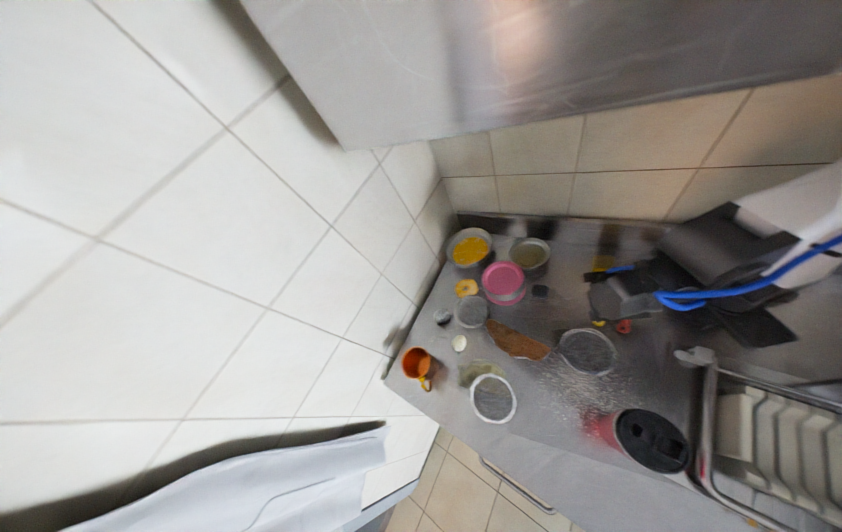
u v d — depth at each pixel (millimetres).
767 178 384
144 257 272
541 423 499
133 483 312
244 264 355
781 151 350
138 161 251
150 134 253
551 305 618
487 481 1125
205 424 364
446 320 725
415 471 1195
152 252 275
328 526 580
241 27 291
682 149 402
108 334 263
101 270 249
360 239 529
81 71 213
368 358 656
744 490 353
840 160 201
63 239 226
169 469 340
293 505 483
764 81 112
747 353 428
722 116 347
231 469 389
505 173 615
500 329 628
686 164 418
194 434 355
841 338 393
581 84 144
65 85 209
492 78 163
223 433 389
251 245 356
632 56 125
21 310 217
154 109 252
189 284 309
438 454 1268
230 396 384
